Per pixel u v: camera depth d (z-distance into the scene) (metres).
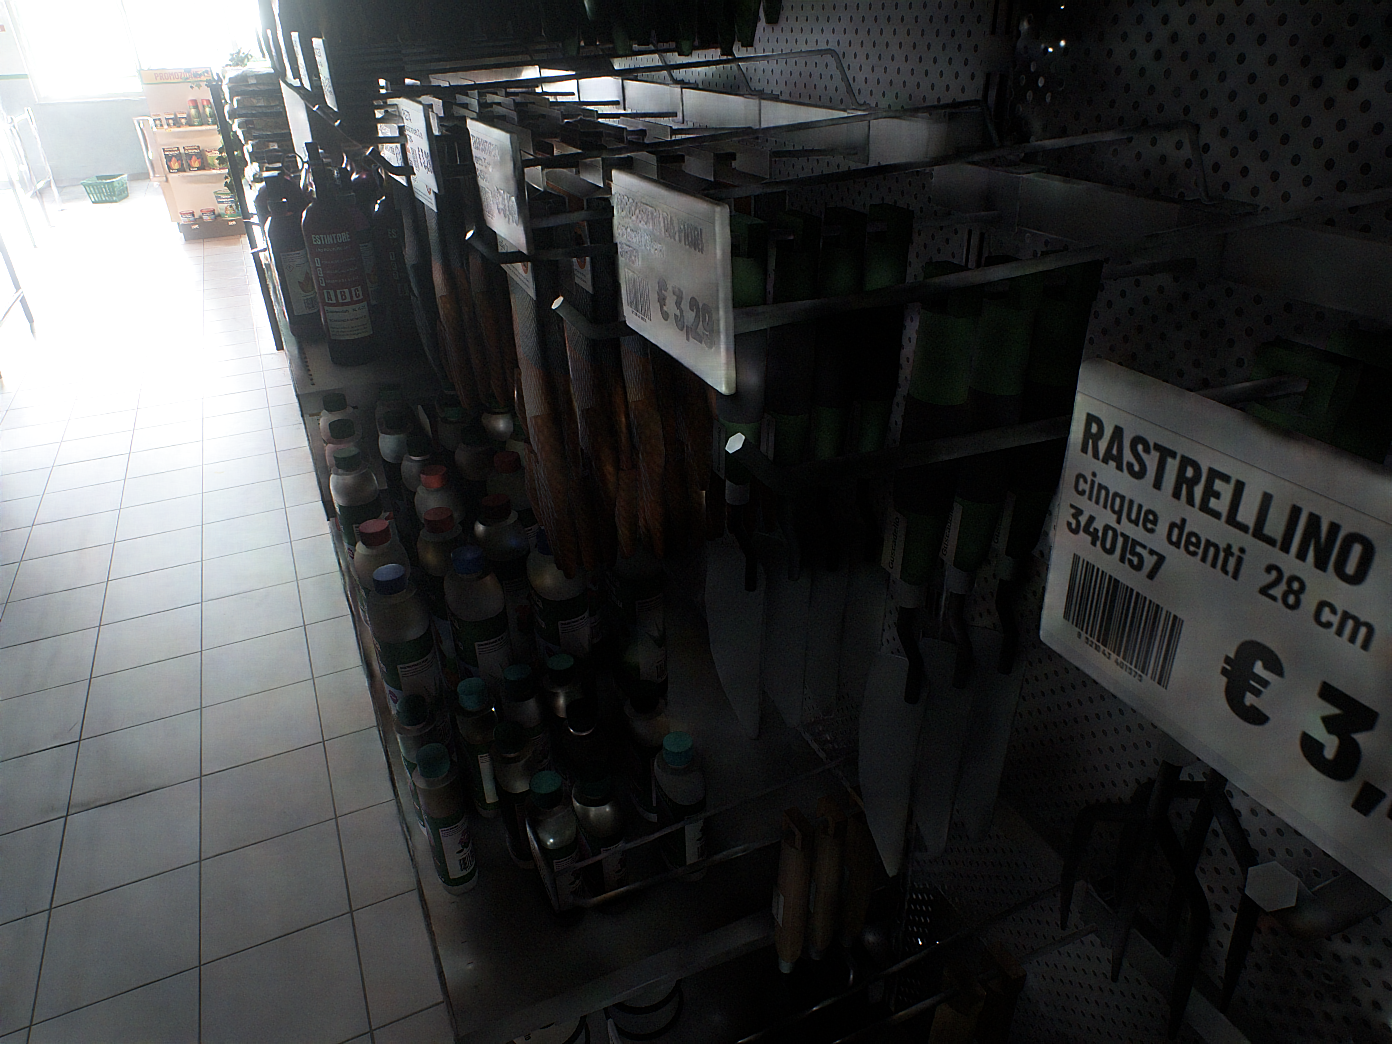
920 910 0.964
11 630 2.992
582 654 1.076
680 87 0.926
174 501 3.764
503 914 0.915
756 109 0.802
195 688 2.710
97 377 5.099
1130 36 0.517
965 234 0.670
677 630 1.324
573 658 1.009
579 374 0.671
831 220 0.529
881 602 0.650
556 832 0.840
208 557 3.367
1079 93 0.556
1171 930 0.453
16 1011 1.838
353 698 2.652
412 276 1.041
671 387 0.666
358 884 2.085
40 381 5.064
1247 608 0.085
